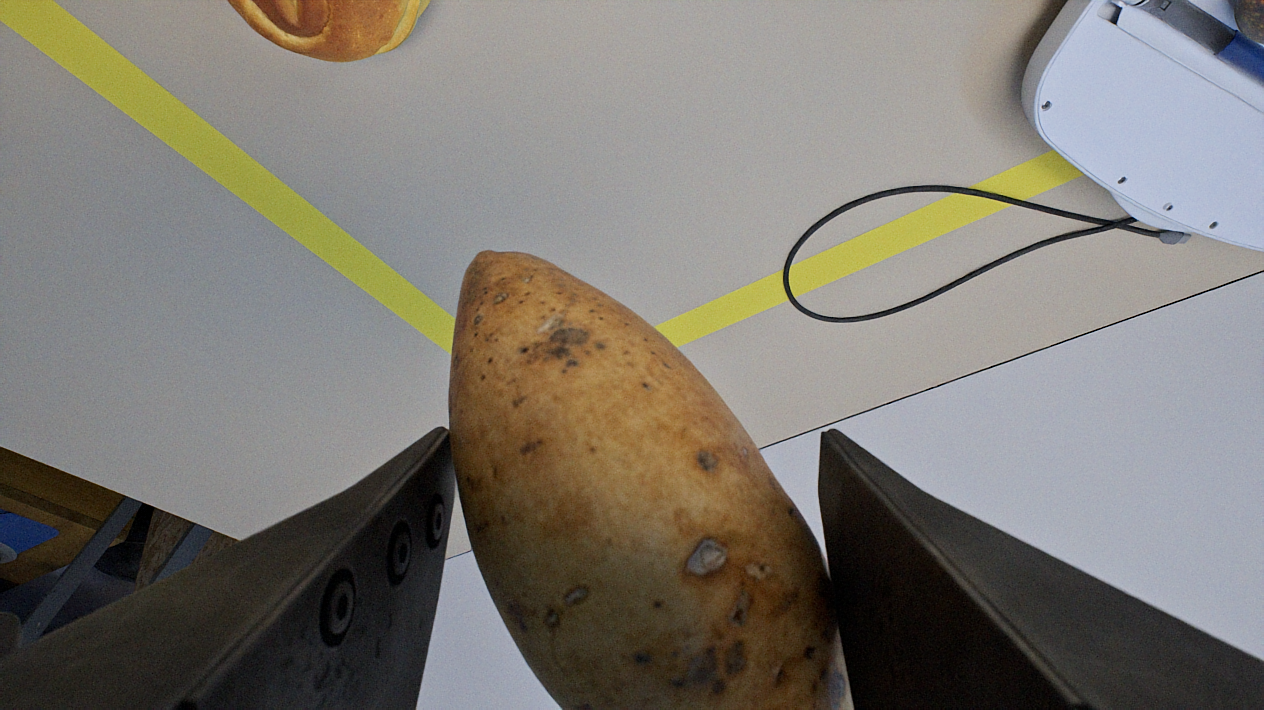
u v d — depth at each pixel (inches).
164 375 23.74
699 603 3.99
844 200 19.34
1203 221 17.66
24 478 60.61
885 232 20.23
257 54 15.73
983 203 19.58
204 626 2.67
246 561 3.14
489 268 4.97
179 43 15.48
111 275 20.37
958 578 3.08
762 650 4.14
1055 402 23.30
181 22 15.15
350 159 17.81
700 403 4.39
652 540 3.94
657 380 4.32
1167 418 21.34
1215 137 16.17
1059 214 19.77
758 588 4.21
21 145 17.18
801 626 4.35
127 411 25.12
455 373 4.71
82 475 28.07
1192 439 20.73
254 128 17.07
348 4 13.03
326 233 19.51
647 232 19.92
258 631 2.68
